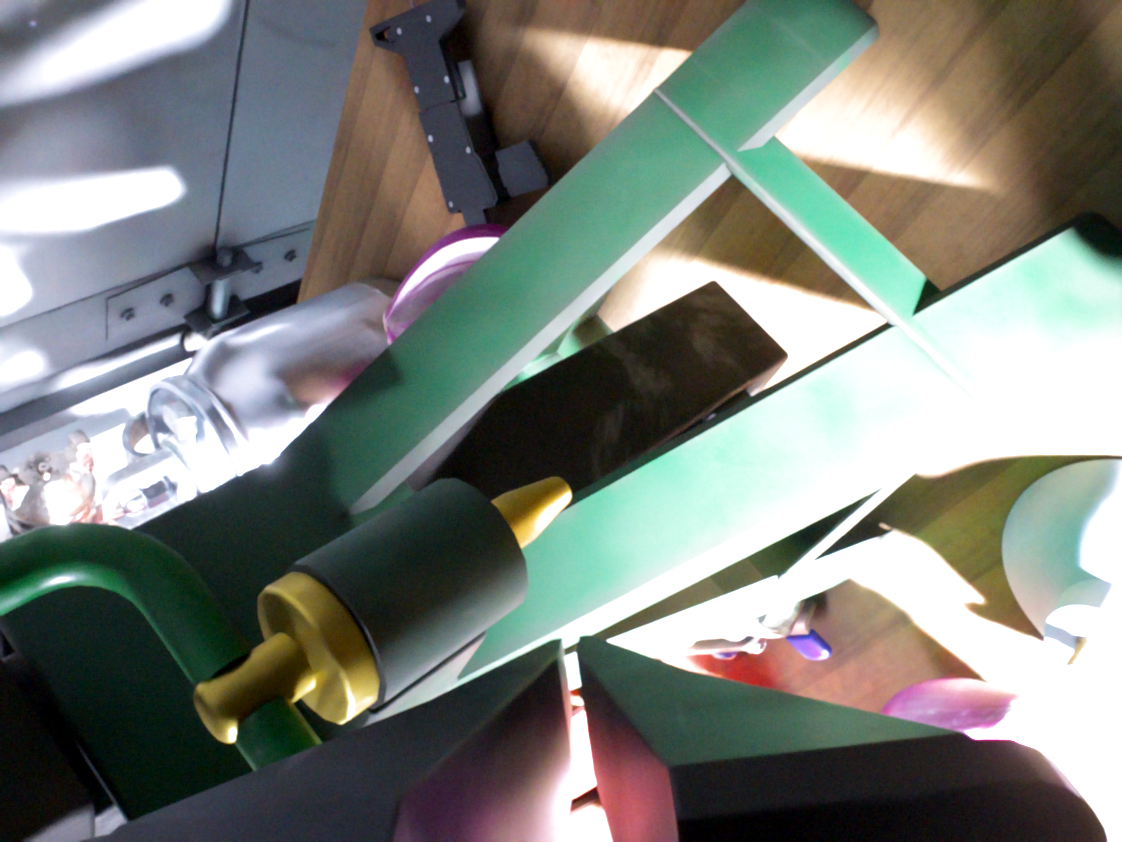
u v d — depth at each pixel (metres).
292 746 0.140
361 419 0.221
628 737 0.092
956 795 0.067
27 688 0.179
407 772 0.080
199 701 0.142
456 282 0.240
